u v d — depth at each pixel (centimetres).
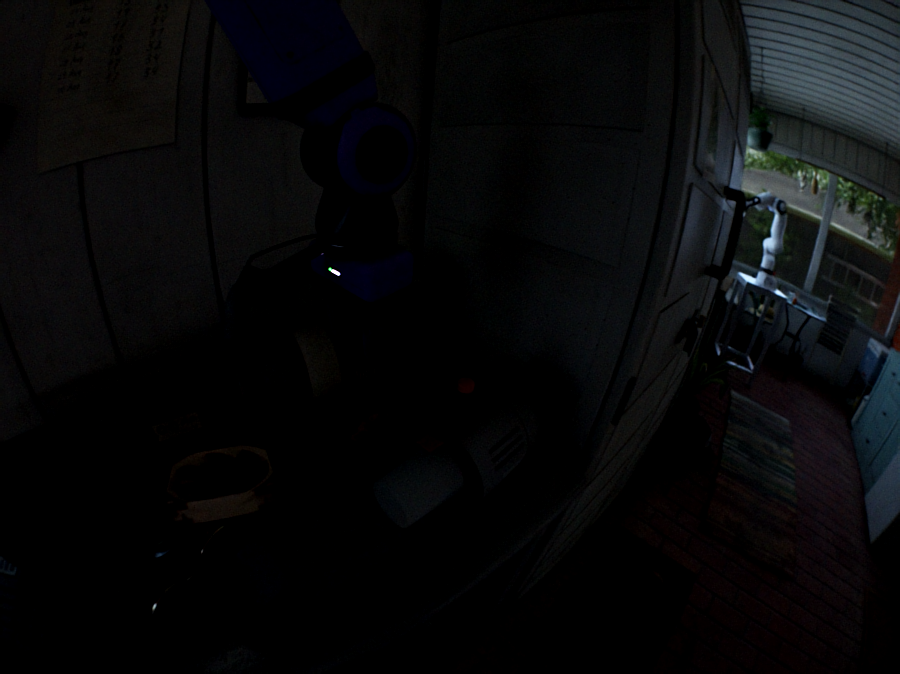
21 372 23.5
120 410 27.2
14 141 12.9
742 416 173.8
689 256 36.1
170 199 33.3
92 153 22.7
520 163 40.0
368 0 34.8
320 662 18.8
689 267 38.3
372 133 20.1
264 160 39.6
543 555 59.7
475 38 37.7
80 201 24.3
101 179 25.3
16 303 20.9
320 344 41.6
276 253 47.1
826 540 78.3
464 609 85.7
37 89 12.0
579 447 44.7
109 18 14.1
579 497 51.0
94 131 21.5
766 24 79.0
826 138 149.2
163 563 18.9
